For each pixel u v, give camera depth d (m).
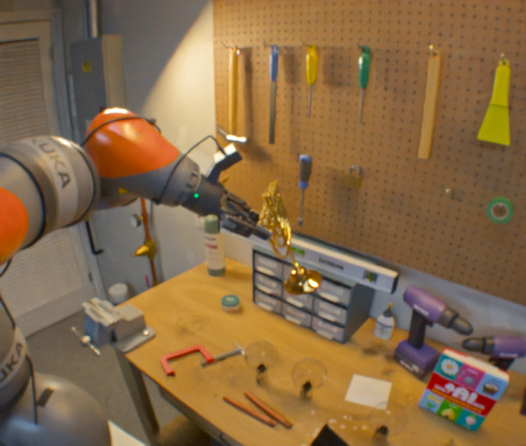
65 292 2.410
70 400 0.522
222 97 1.244
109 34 1.571
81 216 0.500
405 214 0.983
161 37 1.362
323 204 1.144
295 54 1.013
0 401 0.396
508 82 0.682
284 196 1.230
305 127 1.086
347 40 0.902
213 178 0.672
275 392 0.919
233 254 1.540
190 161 0.651
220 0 1.095
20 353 0.420
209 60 1.254
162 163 0.606
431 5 0.735
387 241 1.047
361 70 0.878
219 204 0.684
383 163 0.973
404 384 0.924
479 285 0.907
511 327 0.902
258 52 1.087
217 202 0.673
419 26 0.774
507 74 0.675
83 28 1.698
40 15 1.707
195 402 0.884
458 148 0.830
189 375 0.969
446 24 0.733
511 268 0.835
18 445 0.455
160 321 1.177
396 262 1.051
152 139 0.600
